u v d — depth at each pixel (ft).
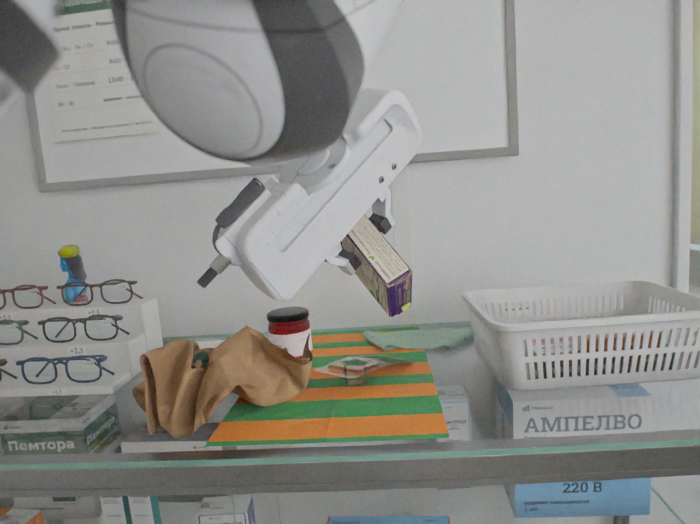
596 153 2.749
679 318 1.744
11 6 0.290
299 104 0.556
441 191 2.827
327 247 1.283
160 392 1.707
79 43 2.776
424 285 2.913
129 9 0.521
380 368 2.217
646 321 1.748
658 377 1.834
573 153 2.756
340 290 2.946
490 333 1.932
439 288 2.911
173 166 2.854
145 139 2.840
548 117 2.735
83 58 2.788
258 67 0.516
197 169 2.849
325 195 1.235
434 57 2.687
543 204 2.806
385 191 1.404
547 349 1.803
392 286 1.326
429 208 2.845
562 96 2.714
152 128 2.821
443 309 2.928
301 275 1.252
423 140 2.756
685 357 1.809
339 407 1.835
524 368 1.826
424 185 2.828
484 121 2.722
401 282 1.334
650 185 2.758
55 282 3.038
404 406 1.804
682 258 2.756
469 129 2.733
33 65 0.345
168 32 0.508
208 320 3.019
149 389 1.705
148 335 2.490
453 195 2.827
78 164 2.883
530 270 2.866
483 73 2.685
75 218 2.970
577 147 2.750
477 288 2.899
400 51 2.692
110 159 2.868
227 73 0.521
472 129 2.732
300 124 0.581
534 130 2.749
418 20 2.663
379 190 1.349
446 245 2.871
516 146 2.718
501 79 2.685
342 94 0.575
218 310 3.006
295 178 1.218
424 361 2.266
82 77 2.804
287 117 0.564
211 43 0.502
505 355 1.830
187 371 1.732
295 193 1.159
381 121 1.285
